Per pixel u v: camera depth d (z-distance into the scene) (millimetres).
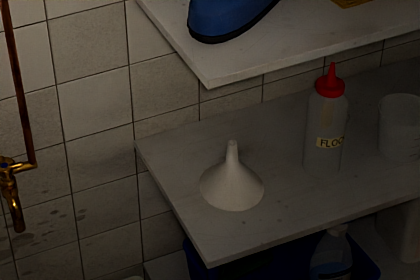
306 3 1147
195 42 1088
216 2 1059
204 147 1457
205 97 1503
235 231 1270
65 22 1300
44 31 1297
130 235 1652
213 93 1504
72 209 1551
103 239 1630
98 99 1416
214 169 1347
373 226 1731
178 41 1095
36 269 1613
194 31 1079
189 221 1300
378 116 1481
